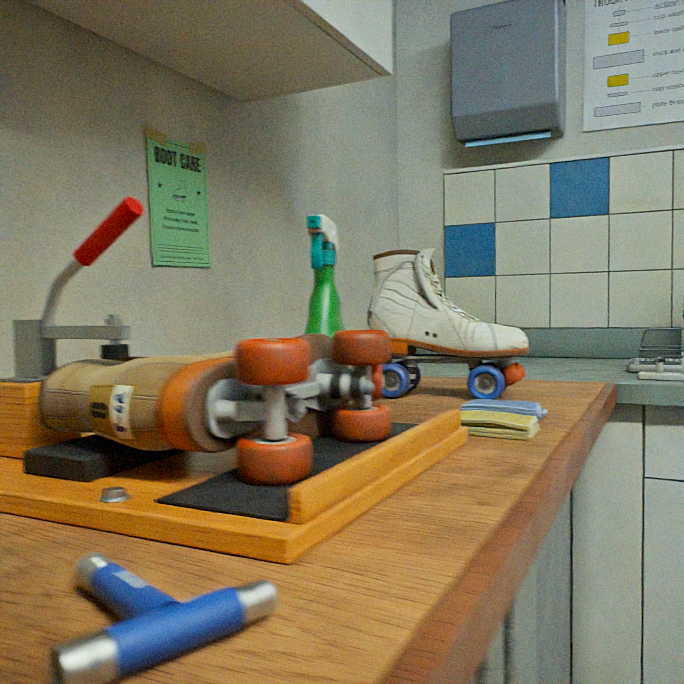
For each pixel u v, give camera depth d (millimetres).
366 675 270
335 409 648
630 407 1262
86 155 942
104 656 260
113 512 445
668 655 1259
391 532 440
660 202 1700
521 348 1014
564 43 1745
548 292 1836
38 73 869
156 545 423
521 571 442
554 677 1144
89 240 571
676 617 1249
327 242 878
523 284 1865
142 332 1045
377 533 439
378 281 1095
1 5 820
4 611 334
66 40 909
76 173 926
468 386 1021
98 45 960
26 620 323
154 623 278
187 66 1083
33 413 593
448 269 1959
